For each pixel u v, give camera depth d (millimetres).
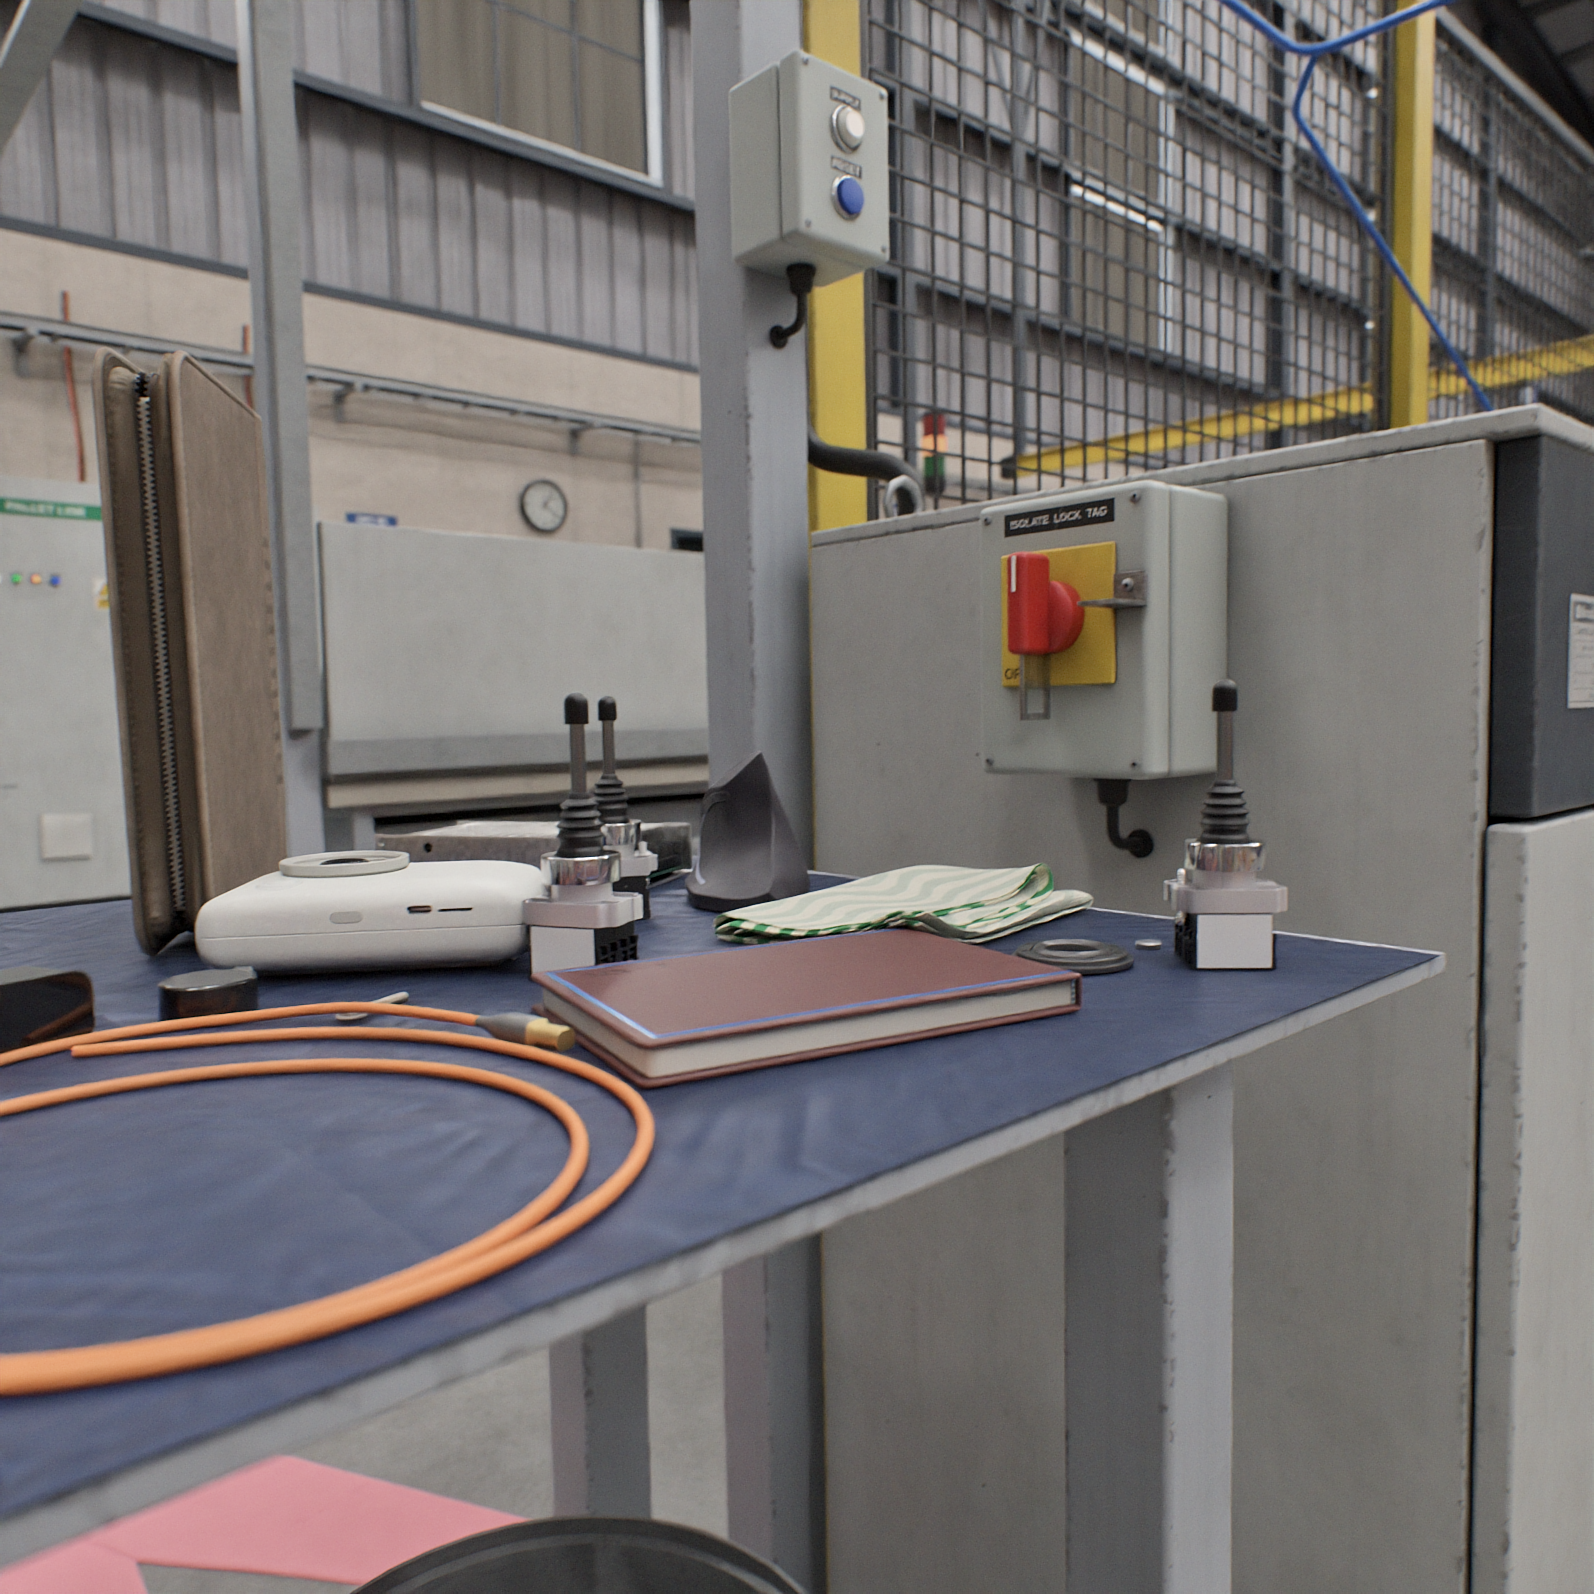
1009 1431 808
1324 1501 648
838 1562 946
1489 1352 584
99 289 5887
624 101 8073
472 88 7384
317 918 443
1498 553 569
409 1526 1371
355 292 6720
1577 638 595
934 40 10051
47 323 5525
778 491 911
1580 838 612
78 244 5821
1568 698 589
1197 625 634
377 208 6986
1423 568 582
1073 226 11430
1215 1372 484
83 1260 223
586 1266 216
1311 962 453
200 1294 209
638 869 570
